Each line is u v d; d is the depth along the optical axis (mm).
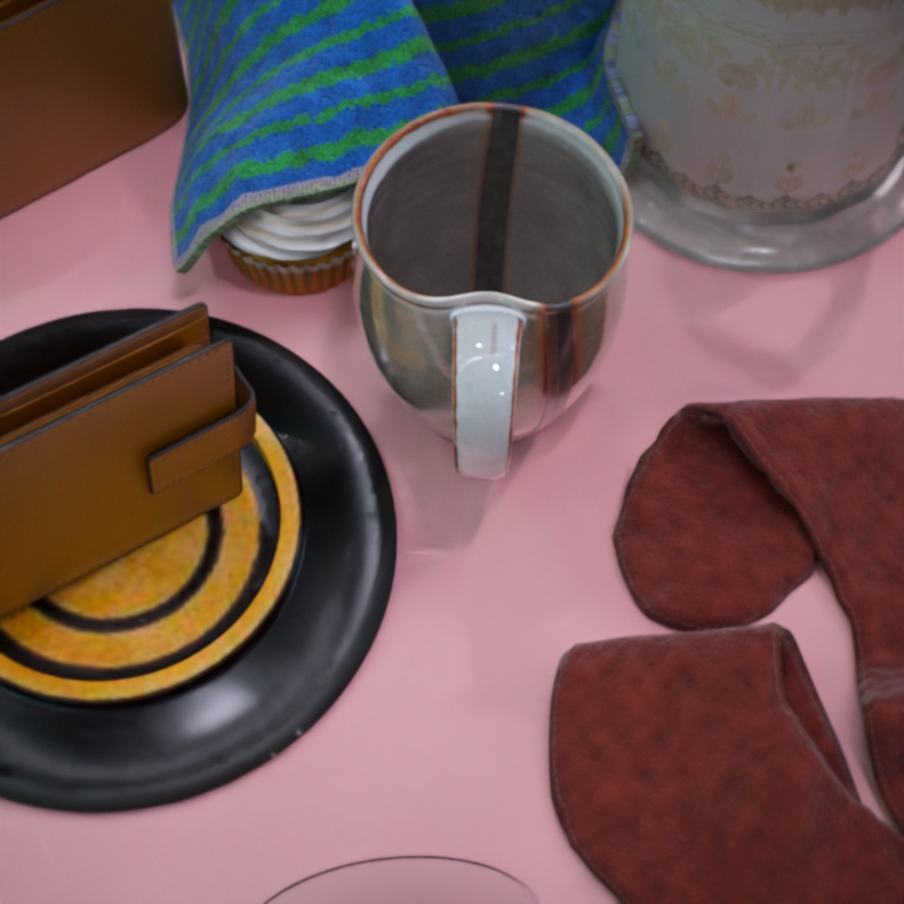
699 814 601
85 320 705
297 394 688
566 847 613
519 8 714
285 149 673
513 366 573
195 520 660
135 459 606
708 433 675
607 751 617
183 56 771
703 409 664
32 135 708
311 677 636
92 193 739
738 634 620
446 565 661
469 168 649
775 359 699
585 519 669
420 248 672
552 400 625
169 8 707
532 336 595
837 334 703
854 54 632
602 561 661
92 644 638
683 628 645
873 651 637
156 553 654
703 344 702
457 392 573
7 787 620
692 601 647
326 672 637
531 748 629
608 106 723
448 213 666
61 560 627
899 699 610
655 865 600
